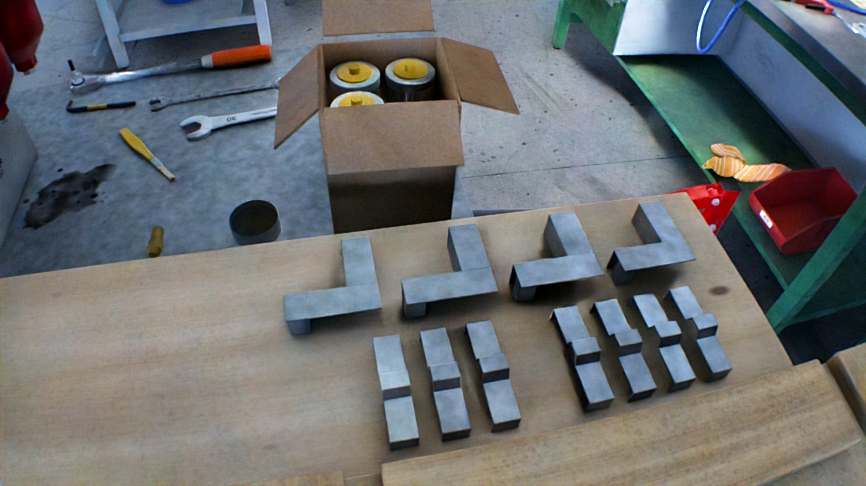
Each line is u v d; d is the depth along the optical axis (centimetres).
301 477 30.2
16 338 50.4
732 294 58.3
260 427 46.7
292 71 73.9
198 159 88.6
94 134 92.7
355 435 46.8
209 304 54.9
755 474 30.6
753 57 212.0
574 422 48.2
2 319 51.8
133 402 47.2
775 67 200.4
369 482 31.9
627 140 212.6
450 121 63.0
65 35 261.1
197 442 45.3
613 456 31.6
